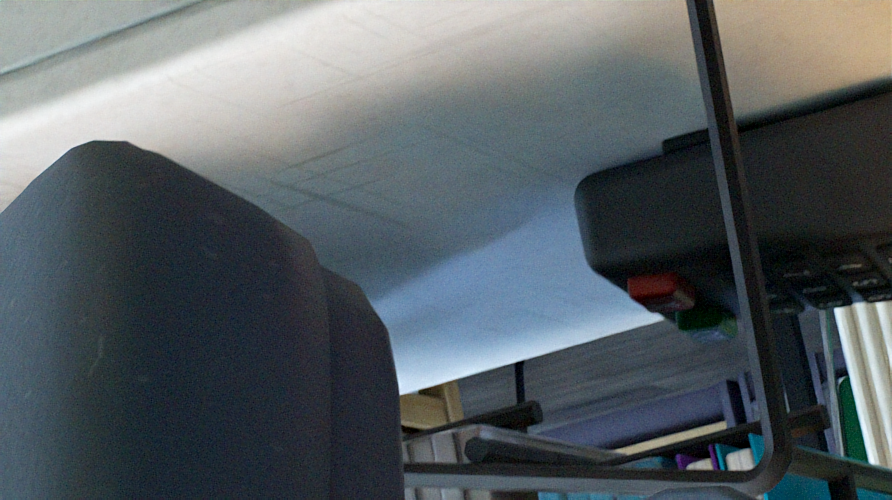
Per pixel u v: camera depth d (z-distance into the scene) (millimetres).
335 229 582
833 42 515
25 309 79
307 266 81
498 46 480
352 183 549
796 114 560
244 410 74
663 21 483
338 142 519
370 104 499
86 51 472
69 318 77
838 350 6679
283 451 73
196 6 463
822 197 540
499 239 617
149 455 71
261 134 505
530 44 482
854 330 2449
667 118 545
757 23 495
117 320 75
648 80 517
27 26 480
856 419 3693
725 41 502
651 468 425
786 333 4209
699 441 452
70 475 72
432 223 592
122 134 490
